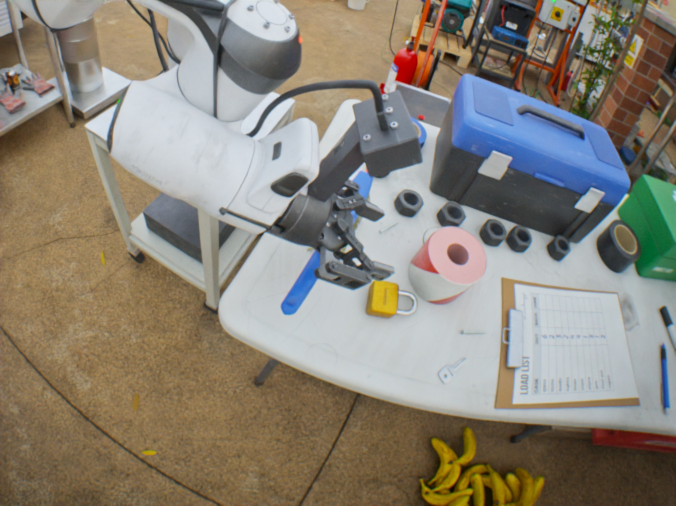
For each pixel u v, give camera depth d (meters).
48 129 1.604
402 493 0.330
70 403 0.545
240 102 0.303
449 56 2.918
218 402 0.650
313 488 0.391
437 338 0.308
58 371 0.625
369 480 0.393
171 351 0.782
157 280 1.002
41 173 1.335
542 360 0.226
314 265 0.352
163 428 0.547
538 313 0.297
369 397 0.658
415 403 0.236
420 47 3.030
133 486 0.350
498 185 0.458
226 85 0.285
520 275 0.370
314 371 0.291
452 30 2.799
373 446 0.500
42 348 0.676
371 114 0.267
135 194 1.331
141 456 0.448
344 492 0.368
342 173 0.276
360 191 0.476
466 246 0.369
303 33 3.035
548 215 0.417
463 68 2.715
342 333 0.329
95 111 1.738
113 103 1.879
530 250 0.409
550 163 0.391
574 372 0.185
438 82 2.439
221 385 0.701
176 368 0.734
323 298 0.375
